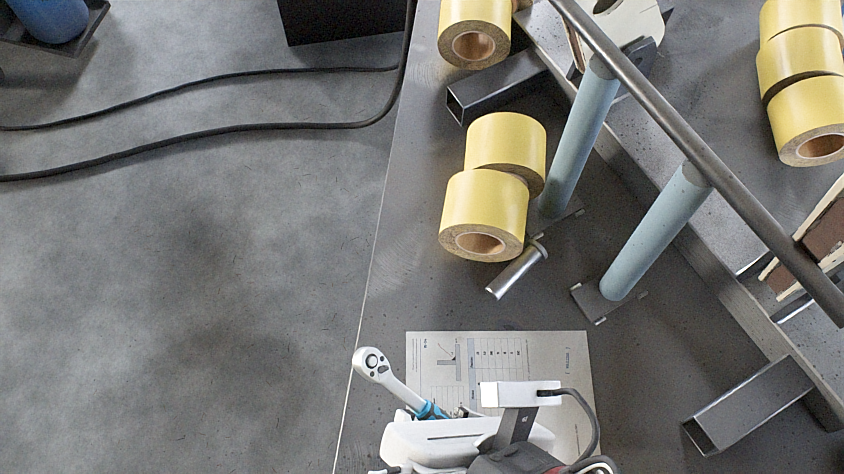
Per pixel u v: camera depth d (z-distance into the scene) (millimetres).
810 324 1012
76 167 2073
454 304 1105
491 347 1073
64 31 2177
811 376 992
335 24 2245
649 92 785
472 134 1130
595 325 1092
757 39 1361
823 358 989
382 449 667
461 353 1068
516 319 1095
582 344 1077
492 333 1083
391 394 1040
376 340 1077
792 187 1209
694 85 1308
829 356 991
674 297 1114
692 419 1024
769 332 1032
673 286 1123
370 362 714
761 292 1034
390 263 1137
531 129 1104
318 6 2160
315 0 2134
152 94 2203
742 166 1228
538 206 1174
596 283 1115
